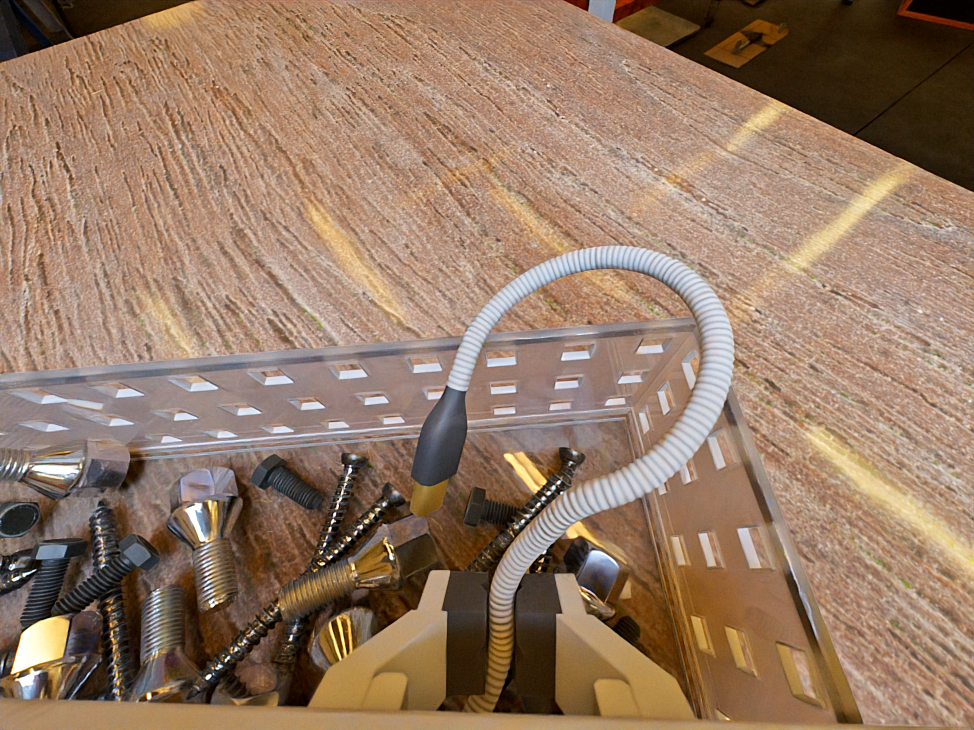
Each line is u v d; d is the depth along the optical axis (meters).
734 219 0.233
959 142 1.367
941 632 0.136
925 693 0.129
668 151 0.265
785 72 1.613
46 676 0.115
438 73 0.323
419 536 0.133
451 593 0.086
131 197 0.262
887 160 0.253
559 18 0.361
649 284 0.212
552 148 0.271
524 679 0.080
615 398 0.182
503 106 0.297
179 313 0.214
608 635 0.073
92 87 0.332
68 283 0.228
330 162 0.272
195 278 0.226
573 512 0.075
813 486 0.160
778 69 1.626
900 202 0.235
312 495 0.154
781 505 0.157
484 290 0.214
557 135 0.278
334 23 0.372
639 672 0.064
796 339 0.193
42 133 0.302
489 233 0.235
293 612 0.118
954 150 1.348
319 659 0.114
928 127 1.412
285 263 0.229
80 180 0.273
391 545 0.128
